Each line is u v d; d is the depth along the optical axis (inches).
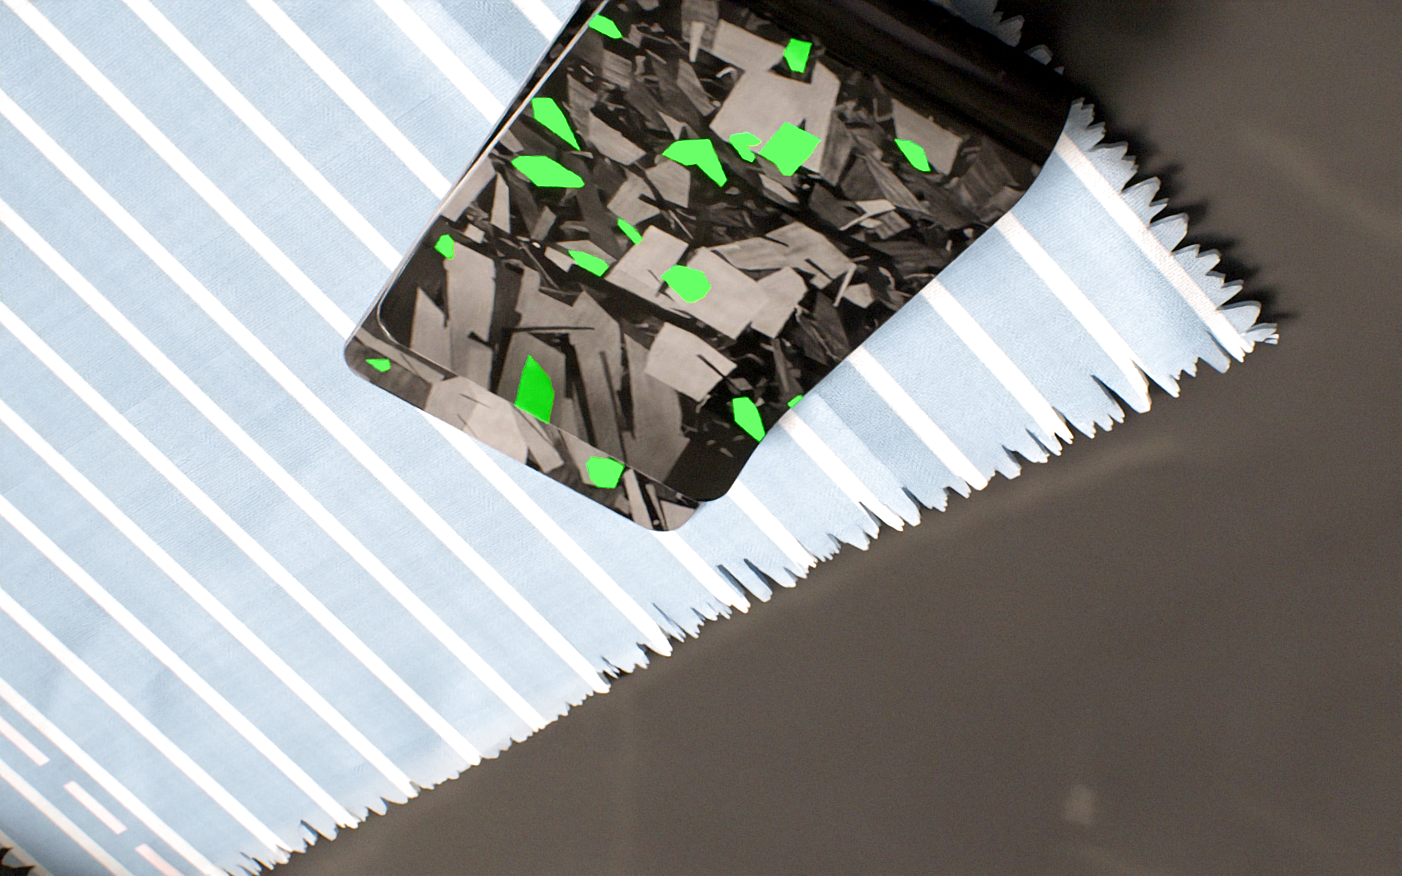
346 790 10.01
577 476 8.88
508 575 9.25
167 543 9.51
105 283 8.93
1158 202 7.94
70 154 8.67
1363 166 7.76
